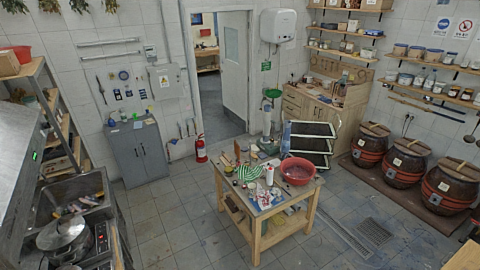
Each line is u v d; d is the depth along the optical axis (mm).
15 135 1073
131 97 3018
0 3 2108
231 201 2660
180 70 3182
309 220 2492
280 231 2400
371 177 3281
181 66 3165
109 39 2634
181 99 3403
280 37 3370
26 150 1021
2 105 1233
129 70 2865
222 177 2450
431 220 2678
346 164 3531
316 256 2419
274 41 3365
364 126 3265
